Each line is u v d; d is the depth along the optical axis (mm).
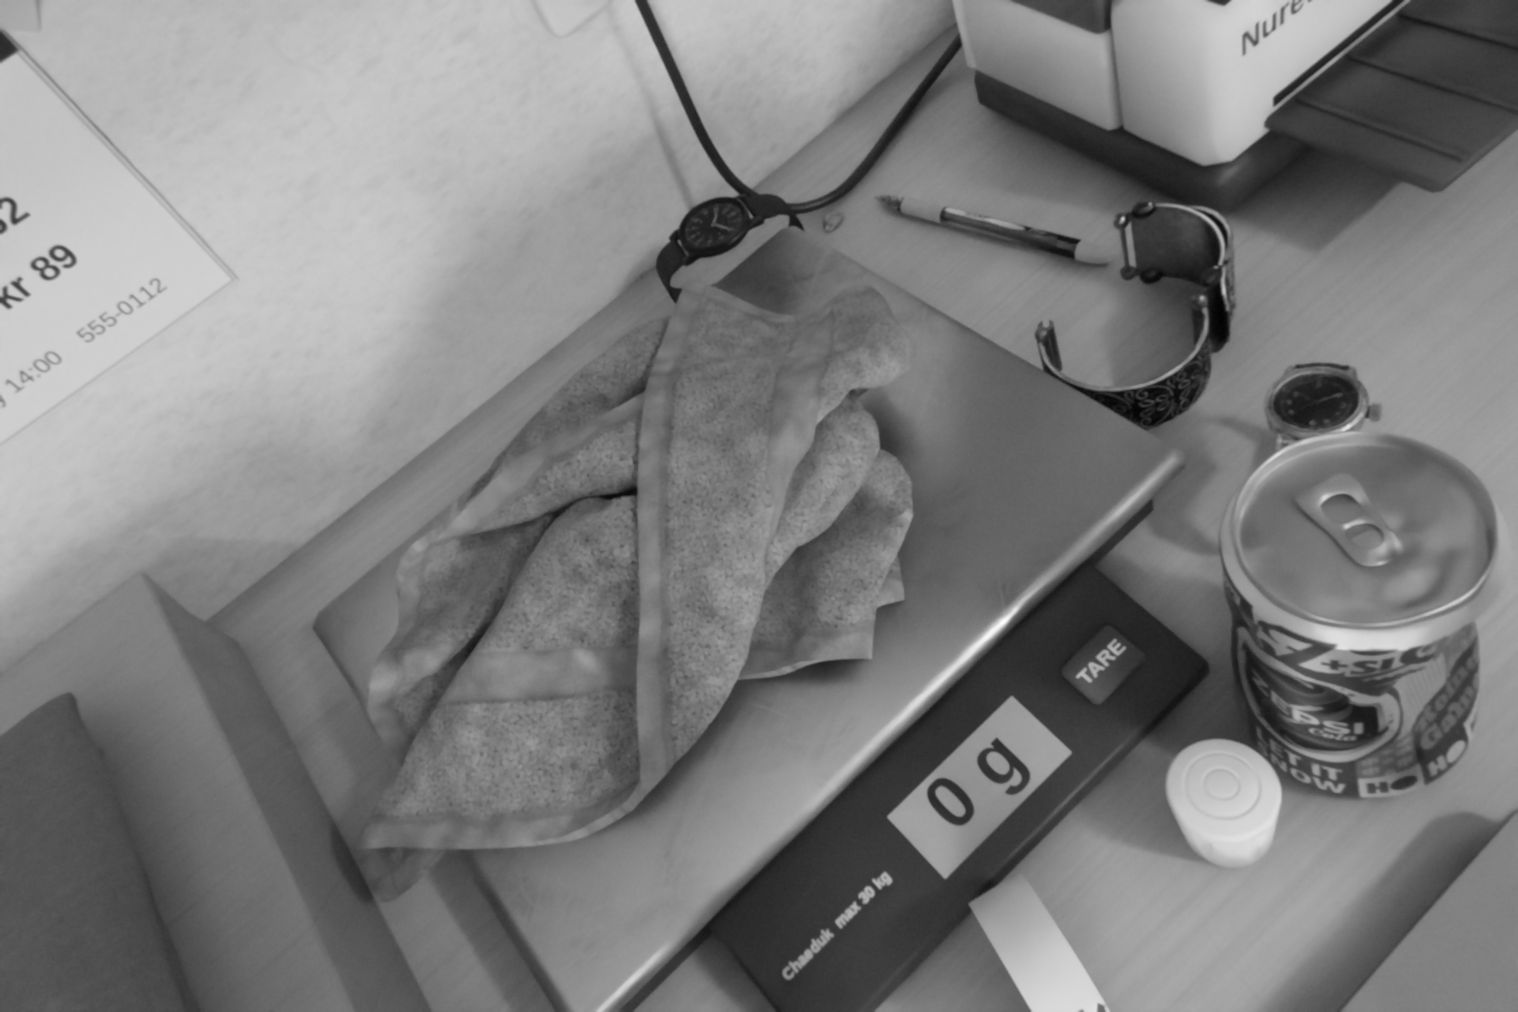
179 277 548
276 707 592
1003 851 419
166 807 485
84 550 591
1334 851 403
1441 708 386
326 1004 412
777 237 611
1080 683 436
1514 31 520
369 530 644
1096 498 461
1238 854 396
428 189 596
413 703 504
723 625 437
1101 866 423
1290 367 446
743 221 610
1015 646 448
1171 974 397
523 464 471
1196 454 505
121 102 504
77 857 439
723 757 449
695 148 675
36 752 485
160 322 554
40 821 460
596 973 417
